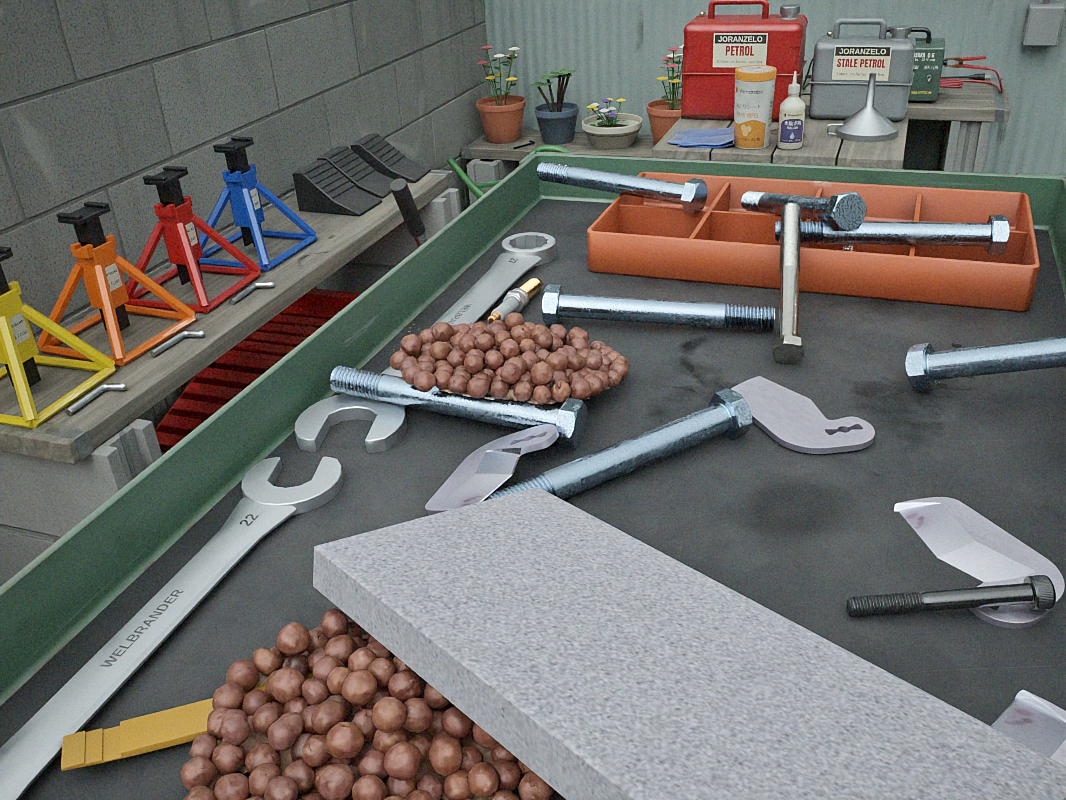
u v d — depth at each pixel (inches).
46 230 68.03
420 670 12.83
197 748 12.96
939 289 24.54
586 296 24.55
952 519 16.96
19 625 14.79
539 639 12.72
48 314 69.12
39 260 67.79
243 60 85.74
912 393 20.99
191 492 18.22
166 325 65.58
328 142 100.11
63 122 68.23
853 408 20.58
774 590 15.78
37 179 66.78
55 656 15.37
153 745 13.38
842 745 11.16
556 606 13.57
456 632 12.70
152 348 62.54
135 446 56.97
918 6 114.36
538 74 134.09
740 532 17.14
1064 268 25.91
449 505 17.58
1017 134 117.25
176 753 13.55
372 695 13.02
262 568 17.00
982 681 13.87
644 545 15.65
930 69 104.12
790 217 25.20
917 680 13.96
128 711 14.27
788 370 22.19
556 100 135.23
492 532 15.61
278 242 78.72
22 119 65.03
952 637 14.65
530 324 23.20
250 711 13.55
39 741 13.50
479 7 130.34
